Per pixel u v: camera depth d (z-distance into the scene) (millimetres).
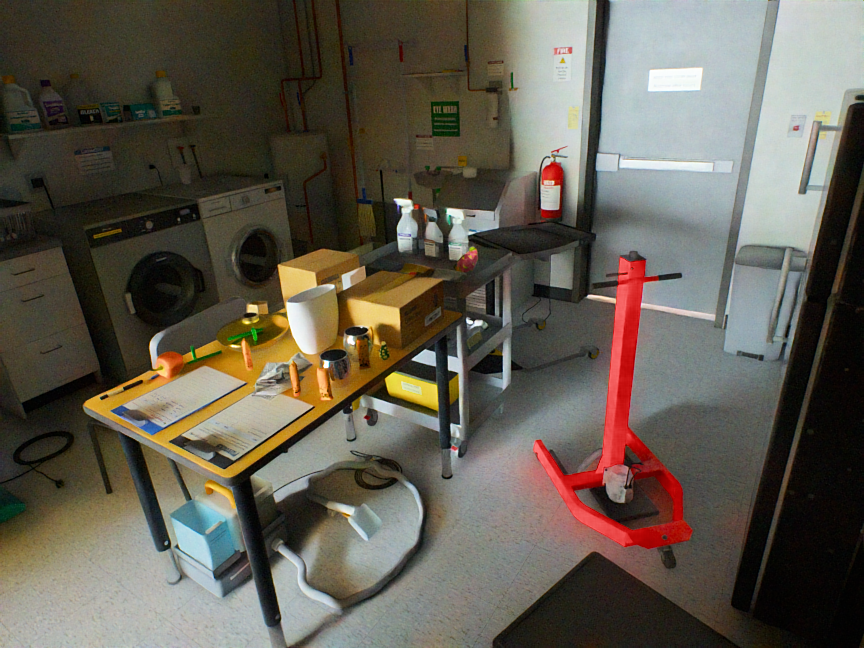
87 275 3085
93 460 2684
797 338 1369
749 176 3256
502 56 3793
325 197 4757
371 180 4800
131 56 3767
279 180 3928
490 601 1864
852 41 2798
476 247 2625
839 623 1550
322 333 1888
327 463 2575
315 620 1831
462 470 2483
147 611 1894
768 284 3073
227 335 1888
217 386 1731
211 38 4224
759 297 3125
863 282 1253
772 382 3017
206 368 1843
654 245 3862
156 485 2493
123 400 1689
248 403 1631
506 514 2224
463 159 4136
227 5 4283
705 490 2290
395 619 1820
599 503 2224
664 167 3586
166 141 4081
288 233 4089
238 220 3704
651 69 3481
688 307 3888
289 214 4742
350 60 4323
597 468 2282
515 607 1838
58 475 2592
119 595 1959
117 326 3155
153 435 1511
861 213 1210
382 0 4129
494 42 3788
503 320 2659
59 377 3153
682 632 1276
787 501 1529
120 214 3125
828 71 2891
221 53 4316
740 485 2306
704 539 2057
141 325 3274
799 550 1560
